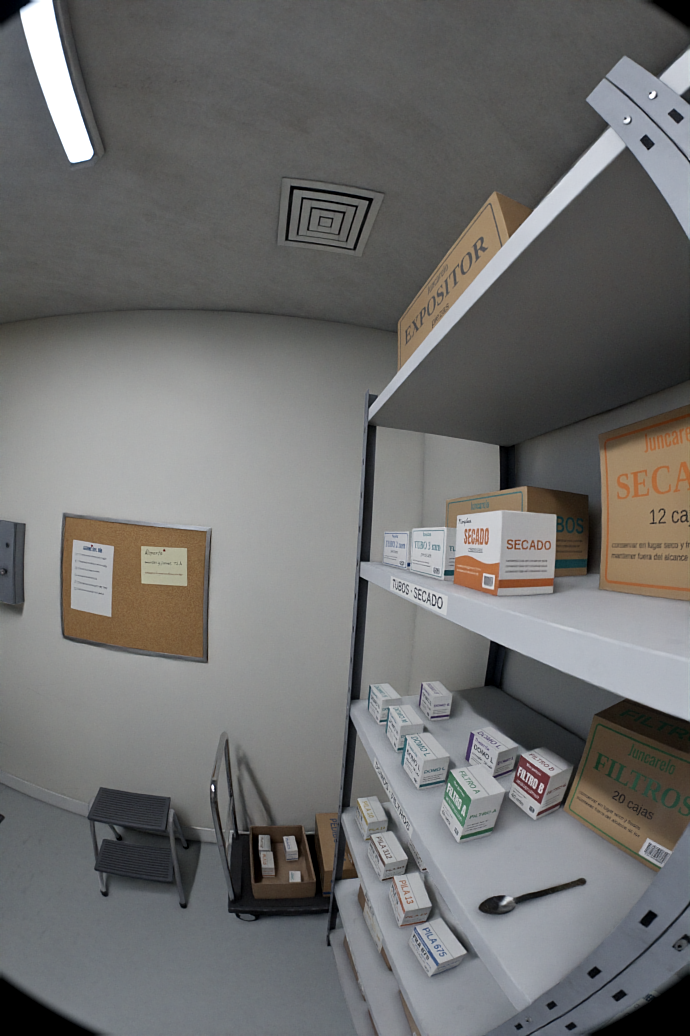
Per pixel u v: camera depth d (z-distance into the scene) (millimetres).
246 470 1400
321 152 639
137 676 1231
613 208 163
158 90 364
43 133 342
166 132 504
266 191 777
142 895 690
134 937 443
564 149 477
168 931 541
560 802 325
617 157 115
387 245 1008
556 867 213
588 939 89
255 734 1304
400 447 1534
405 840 600
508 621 265
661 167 84
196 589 1311
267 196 797
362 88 432
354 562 1453
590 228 195
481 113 452
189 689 1272
